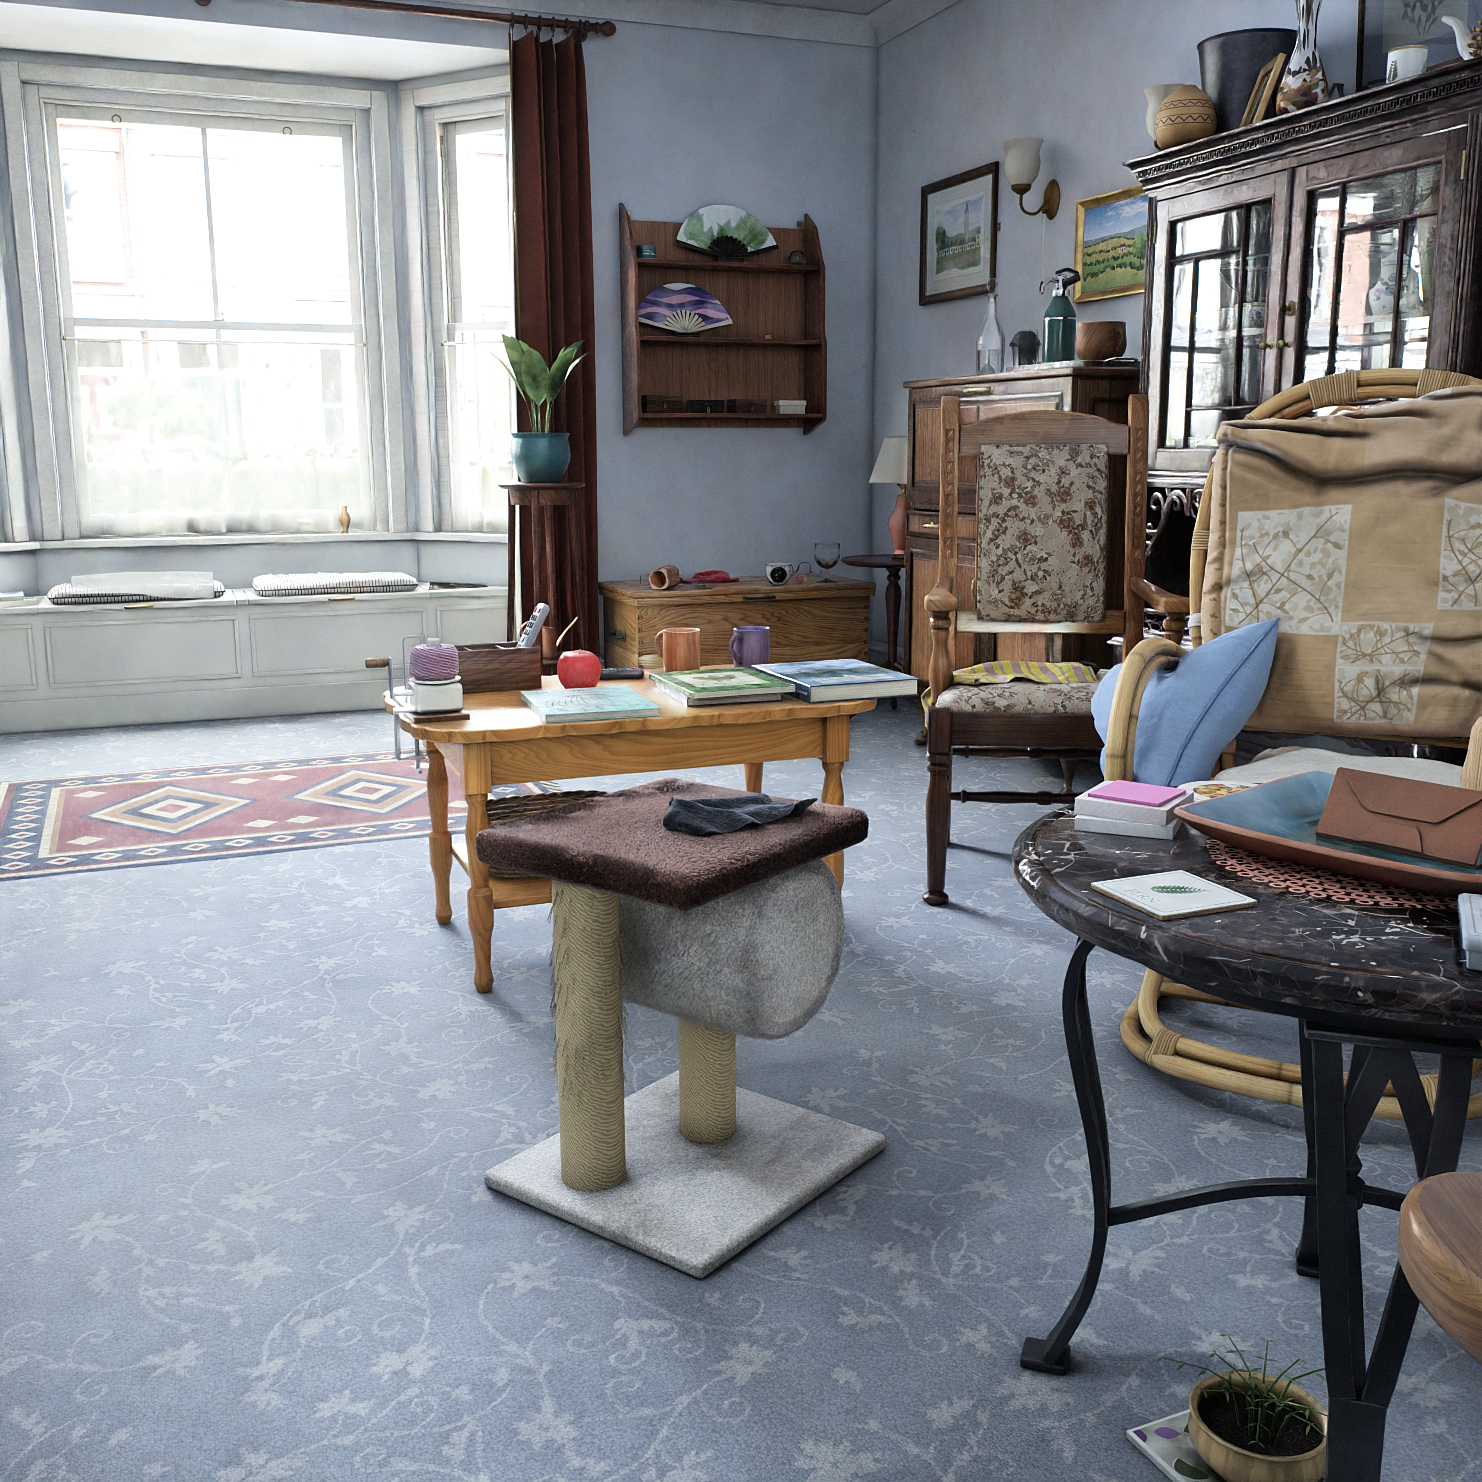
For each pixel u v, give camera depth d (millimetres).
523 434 4896
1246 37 3388
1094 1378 1555
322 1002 2617
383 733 5073
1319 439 2349
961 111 5070
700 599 5156
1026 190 4537
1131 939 1198
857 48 5581
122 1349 1611
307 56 5197
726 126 5451
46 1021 2534
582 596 5080
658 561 5656
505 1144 2082
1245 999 1224
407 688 2784
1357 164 2956
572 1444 1455
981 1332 1637
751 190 5529
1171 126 3428
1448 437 2283
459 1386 1546
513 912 3119
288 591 5366
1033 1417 1493
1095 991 2656
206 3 4752
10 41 4992
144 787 4256
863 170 5677
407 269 5686
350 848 3621
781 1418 1493
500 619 5666
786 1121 2097
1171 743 2264
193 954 2867
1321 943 1156
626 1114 2121
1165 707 2314
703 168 5448
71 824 3841
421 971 2770
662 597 5106
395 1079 2297
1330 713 2420
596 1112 1882
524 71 5044
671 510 5639
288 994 2656
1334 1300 1218
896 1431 1473
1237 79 3424
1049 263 4639
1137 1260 1780
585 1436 1467
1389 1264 1770
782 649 5326
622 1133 1920
